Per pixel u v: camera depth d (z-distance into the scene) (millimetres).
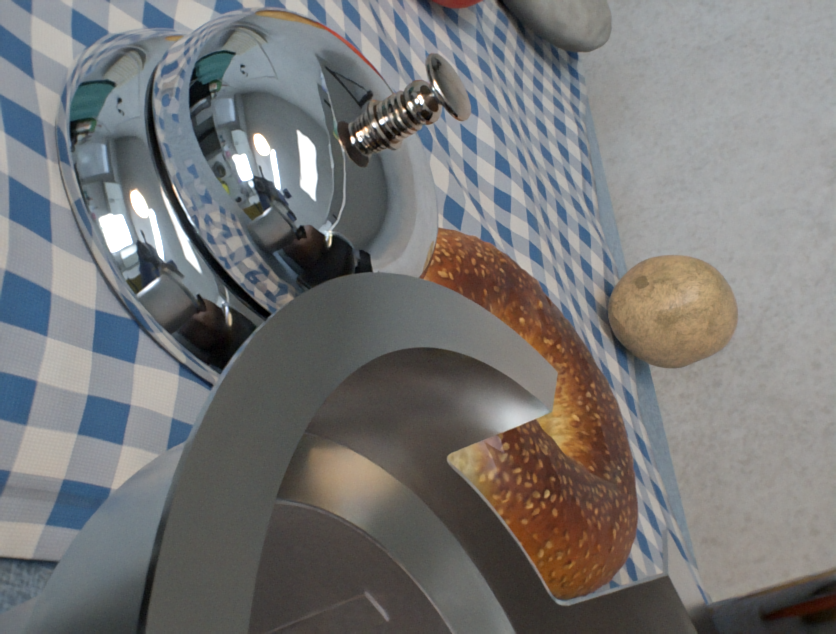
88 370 177
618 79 716
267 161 181
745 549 497
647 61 708
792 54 635
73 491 162
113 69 196
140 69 197
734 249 587
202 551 51
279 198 182
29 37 201
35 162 185
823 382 516
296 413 62
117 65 197
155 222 185
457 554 109
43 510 156
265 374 61
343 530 101
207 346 192
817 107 603
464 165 370
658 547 373
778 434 516
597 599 107
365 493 102
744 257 581
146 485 70
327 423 94
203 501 53
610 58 732
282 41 193
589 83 732
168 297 186
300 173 183
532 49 516
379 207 194
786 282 557
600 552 261
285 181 182
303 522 99
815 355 526
